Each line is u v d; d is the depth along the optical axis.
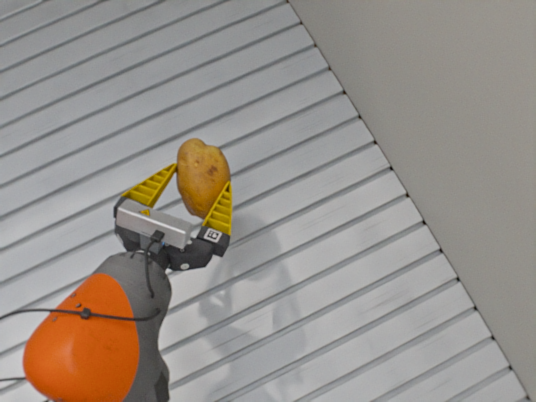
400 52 1.047
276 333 1.193
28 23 1.387
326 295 1.202
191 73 1.346
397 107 1.145
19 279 1.211
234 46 1.366
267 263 1.234
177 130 1.306
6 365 1.160
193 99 1.341
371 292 1.204
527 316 1.029
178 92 1.332
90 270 1.217
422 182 1.183
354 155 1.289
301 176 1.284
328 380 1.154
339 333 1.180
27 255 1.225
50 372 0.787
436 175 1.120
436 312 1.192
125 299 0.858
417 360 1.165
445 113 1.000
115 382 0.811
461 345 1.173
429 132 1.076
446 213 1.146
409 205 1.256
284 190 1.266
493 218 1.001
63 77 1.344
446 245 1.203
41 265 1.230
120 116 1.316
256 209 1.254
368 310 1.193
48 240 1.235
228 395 1.151
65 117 1.315
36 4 1.408
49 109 1.321
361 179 1.273
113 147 1.294
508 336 1.121
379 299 1.200
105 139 1.313
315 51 1.362
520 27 0.749
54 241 1.234
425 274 1.214
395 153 1.238
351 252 1.228
